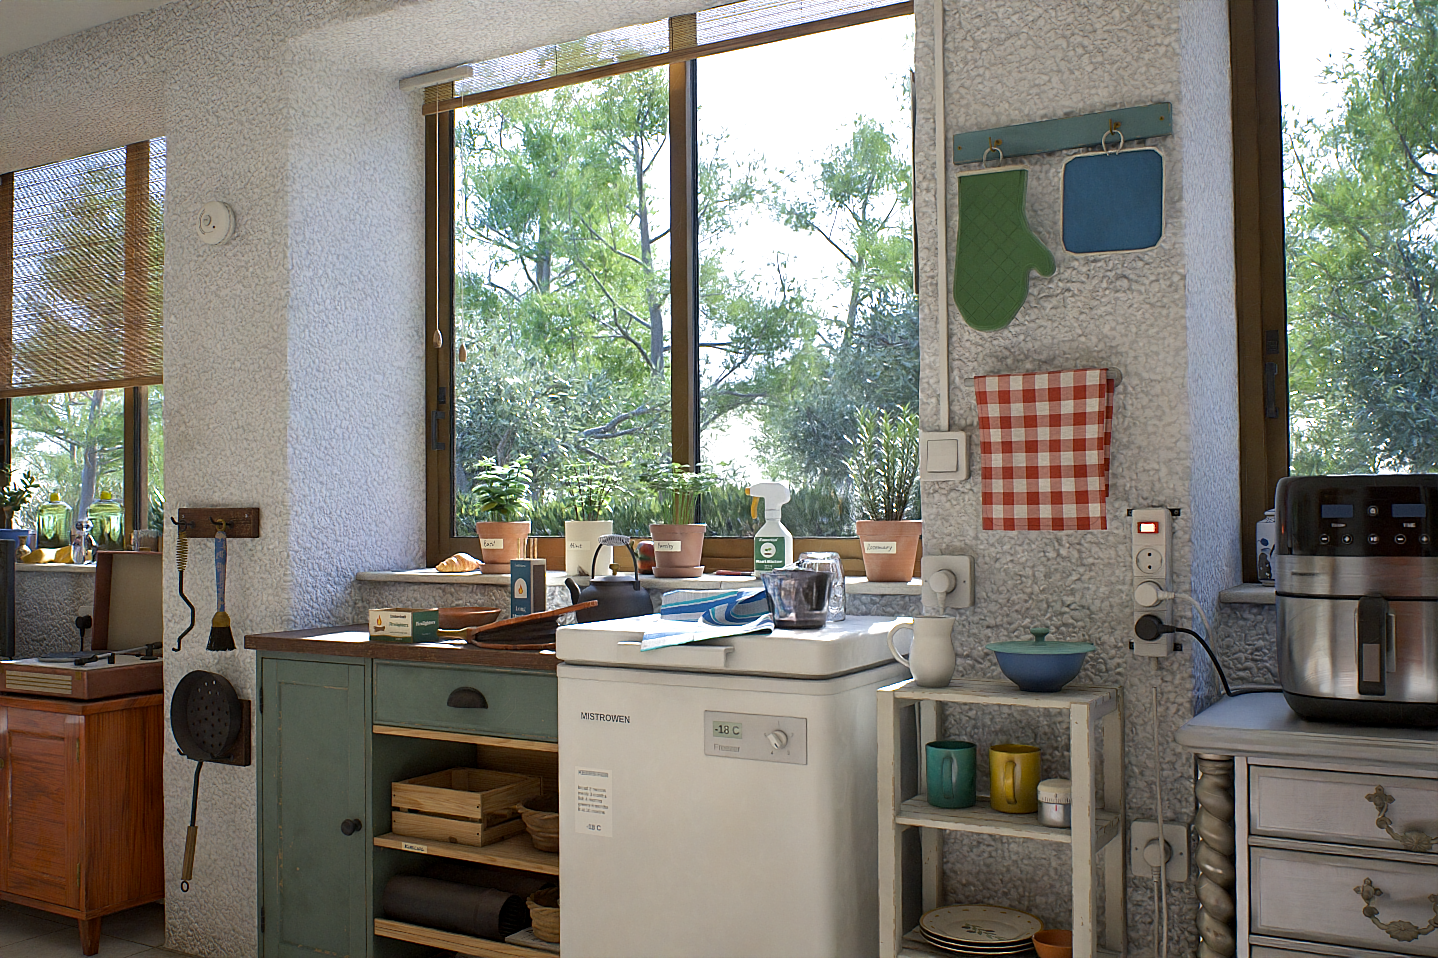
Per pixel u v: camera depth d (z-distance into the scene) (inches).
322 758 112.11
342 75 127.95
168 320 130.14
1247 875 69.59
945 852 88.96
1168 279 82.28
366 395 129.94
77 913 125.27
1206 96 89.50
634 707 87.70
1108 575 83.85
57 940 130.76
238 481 124.50
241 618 124.01
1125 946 81.81
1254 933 69.62
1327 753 66.98
